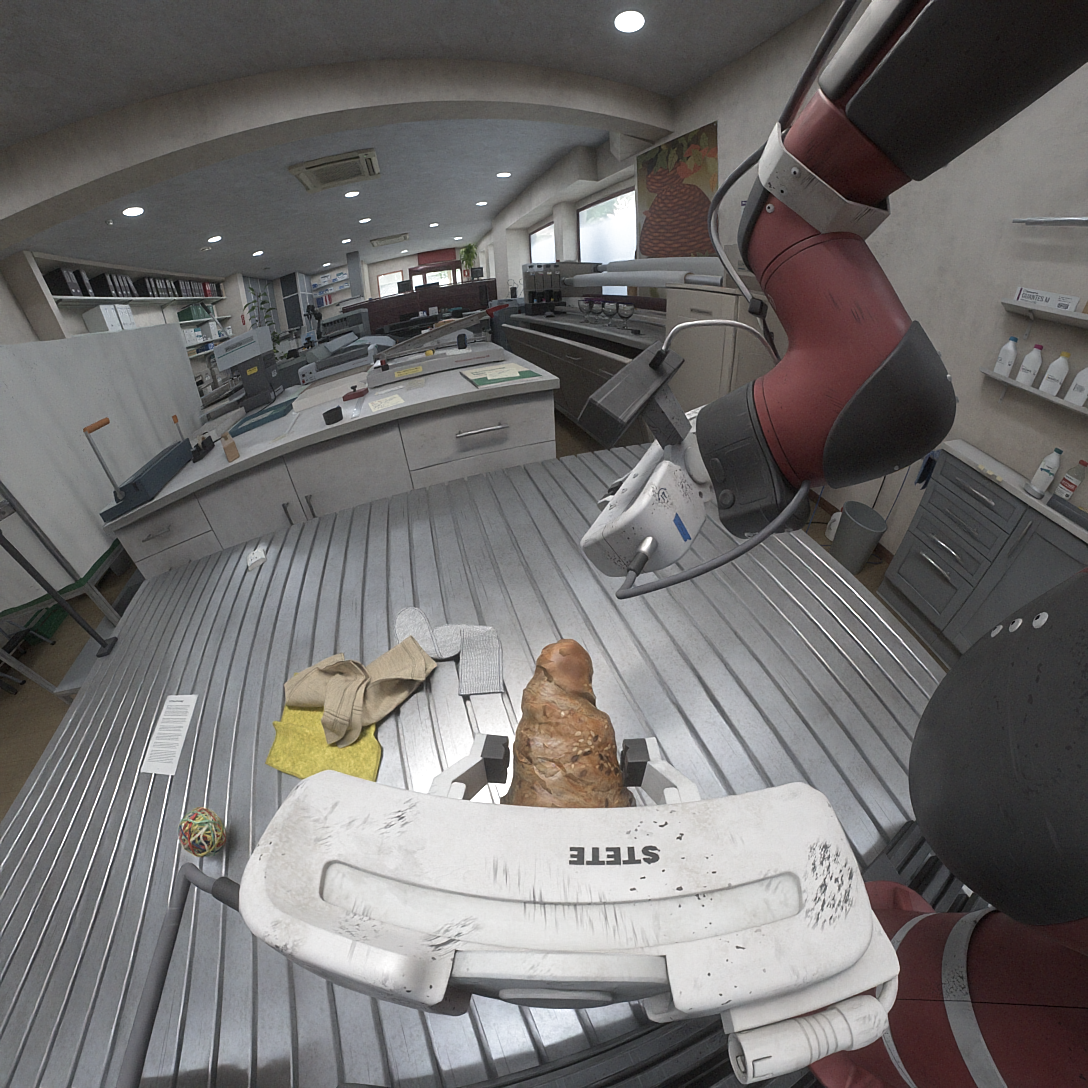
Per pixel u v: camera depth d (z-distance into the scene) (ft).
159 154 2.254
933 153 0.174
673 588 2.114
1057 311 1.325
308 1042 0.378
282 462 3.111
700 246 7.309
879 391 0.421
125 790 0.856
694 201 6.557
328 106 3.188
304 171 6.161
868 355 0.417
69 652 3.691
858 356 0.432
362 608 2.088
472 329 12.919
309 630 1.910
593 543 0.894
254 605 2.059
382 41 2.437
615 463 3.336
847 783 1.101
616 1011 0.560
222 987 0.430
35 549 1.482
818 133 0.246
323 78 2.735
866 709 1.338
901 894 0.544
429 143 7.032
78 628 4.281
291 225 10.583
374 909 0.201
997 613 2.580
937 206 2.122
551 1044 0.478
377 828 0.290
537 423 3.997
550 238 16.981
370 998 0.542
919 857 0.645
